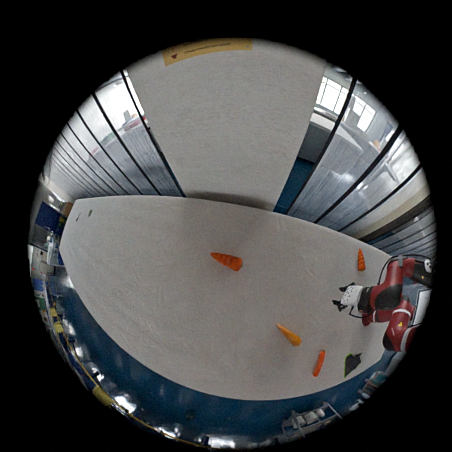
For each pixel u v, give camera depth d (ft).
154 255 1.875
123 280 1.748
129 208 2.244
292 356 1.299
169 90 0.460
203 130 1.038
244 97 0.595
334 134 1.037
